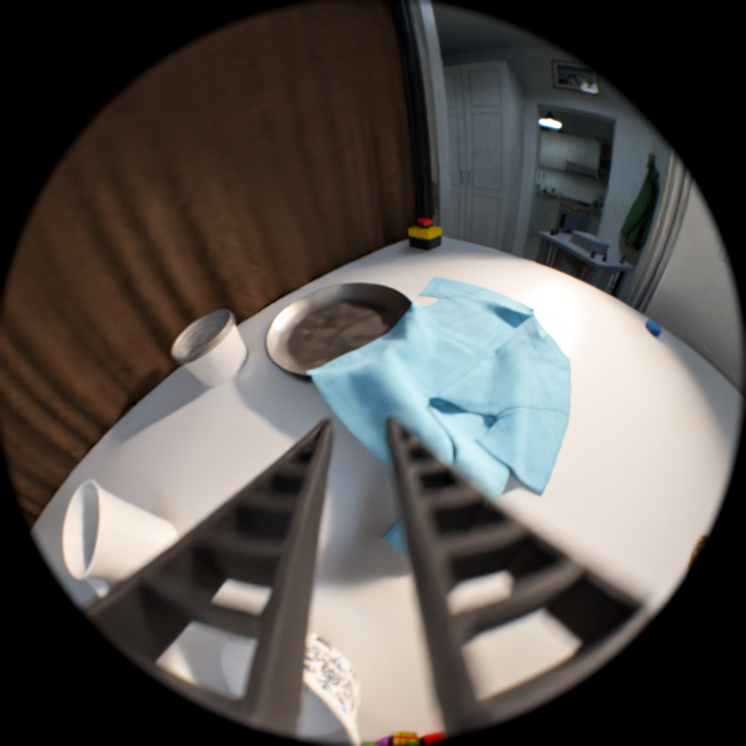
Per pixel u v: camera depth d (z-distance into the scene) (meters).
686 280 0.204
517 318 0.313
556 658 0.051
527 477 0.172
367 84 0.282
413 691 0.063
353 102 0.299
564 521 0.136
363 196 0.479
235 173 0.272
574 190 2.464
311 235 0.451
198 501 0.192
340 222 0.474
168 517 0.175
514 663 0.063
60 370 0.168
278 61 0.154
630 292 0.428
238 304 0.408
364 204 0.495
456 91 1.040
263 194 0.326
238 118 0.204
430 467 0.058
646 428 0.160
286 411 0.266
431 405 0.232
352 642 0.101
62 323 0.159
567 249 0.756
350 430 0.219
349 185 0.443
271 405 0.275
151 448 0.243
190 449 0.239
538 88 0.749
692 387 0.157
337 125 0.326
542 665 0.051
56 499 0.151
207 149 0.212
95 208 0.131
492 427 0.209
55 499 0.150
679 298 0.243
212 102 0.157
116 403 0.286
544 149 2.186
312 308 0.405
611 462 0.154
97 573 0.053
